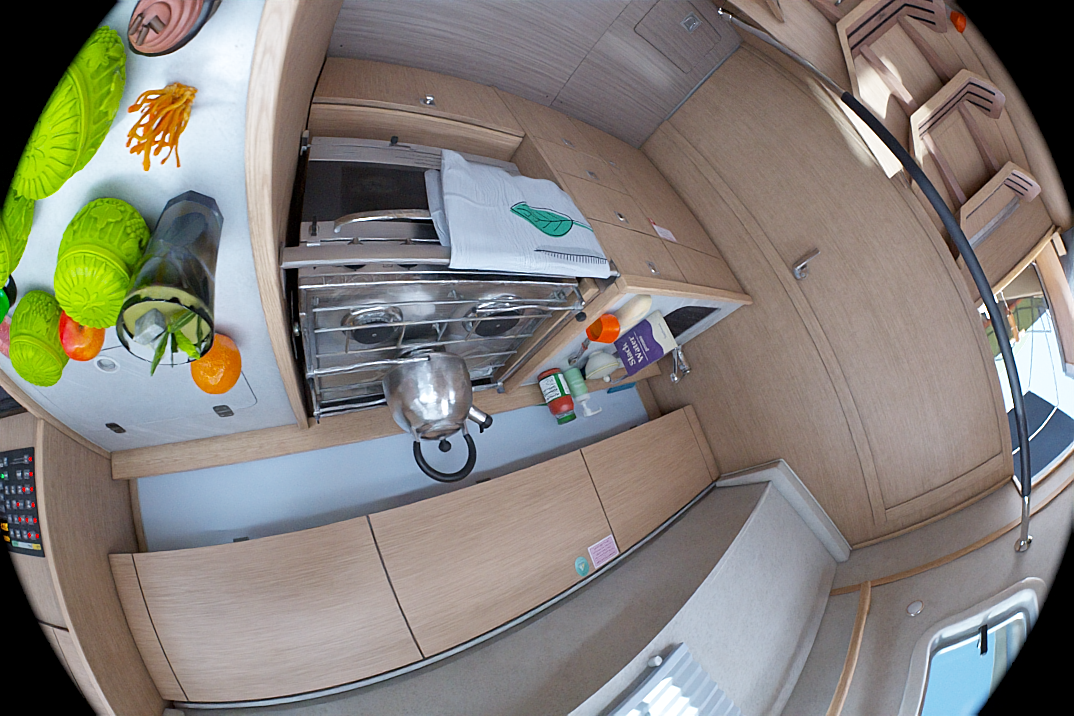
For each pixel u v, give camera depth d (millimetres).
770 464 1088
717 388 1280
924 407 599
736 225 1103
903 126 401
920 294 580
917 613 296
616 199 846
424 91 653
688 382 1390
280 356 394
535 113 912
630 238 765
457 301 523
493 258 457
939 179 402
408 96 606
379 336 539
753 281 1094
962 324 452
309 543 525
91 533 175
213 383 285
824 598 650
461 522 714
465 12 600
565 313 727
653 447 1140
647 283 668
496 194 516
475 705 411
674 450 1193
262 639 369
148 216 135
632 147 1306
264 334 364
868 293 744
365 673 444
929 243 511
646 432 1154
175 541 429
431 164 603
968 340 436
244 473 622
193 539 466
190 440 499
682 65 933
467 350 795
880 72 329
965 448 444
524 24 691
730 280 1088
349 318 486
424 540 653
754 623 563
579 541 838
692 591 625
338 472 766
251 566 433
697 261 965
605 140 1131
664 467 1126
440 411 624
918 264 566
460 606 618
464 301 531
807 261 877
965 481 423
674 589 666
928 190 318
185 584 322
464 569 665
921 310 586
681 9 668
